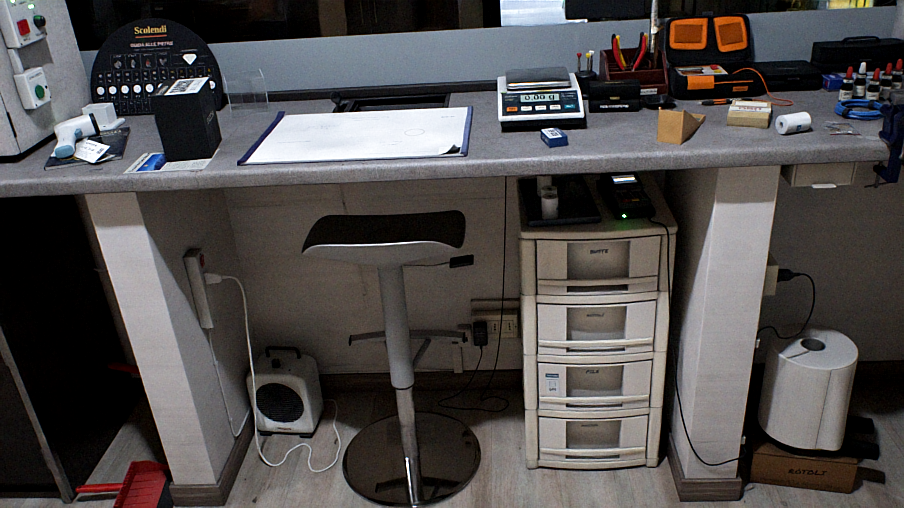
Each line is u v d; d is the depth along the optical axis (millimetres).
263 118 1950
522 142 1662
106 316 2394
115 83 2041
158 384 1951
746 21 1921
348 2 5775
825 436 1949
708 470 1993
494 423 2365
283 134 1800
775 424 1997
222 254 2207
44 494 2214
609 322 1965
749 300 1750
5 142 1729
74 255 2228
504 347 2446
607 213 1884
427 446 2270
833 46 1857
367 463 2225
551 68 1861
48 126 1870
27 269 2008
